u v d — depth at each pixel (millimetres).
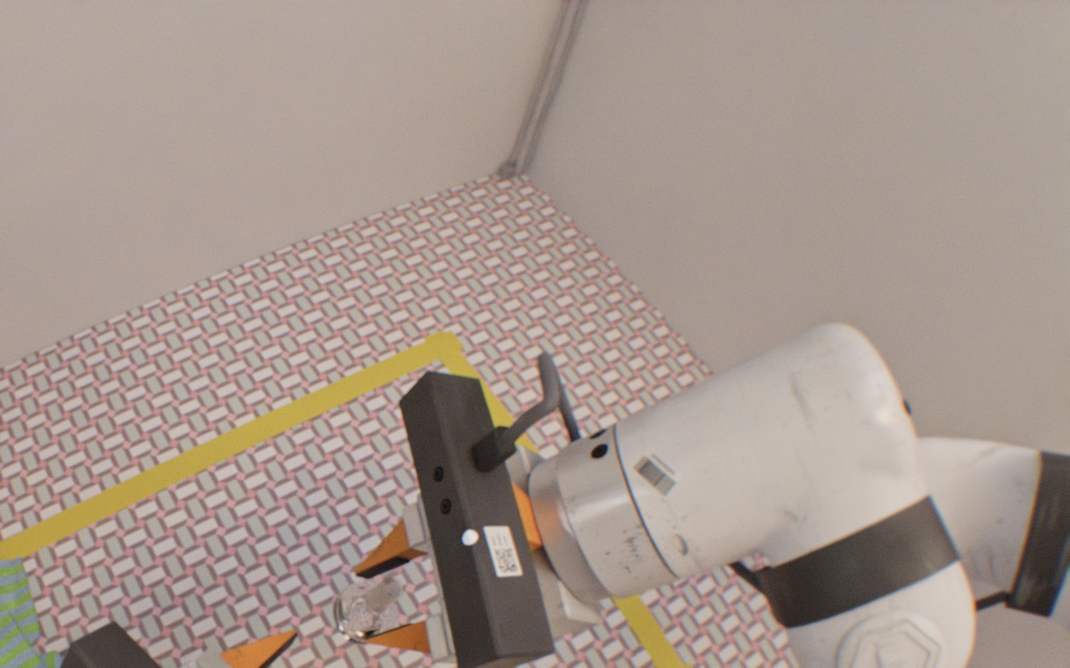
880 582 175
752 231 571
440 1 571
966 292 384
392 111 686
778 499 198
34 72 488
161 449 725
